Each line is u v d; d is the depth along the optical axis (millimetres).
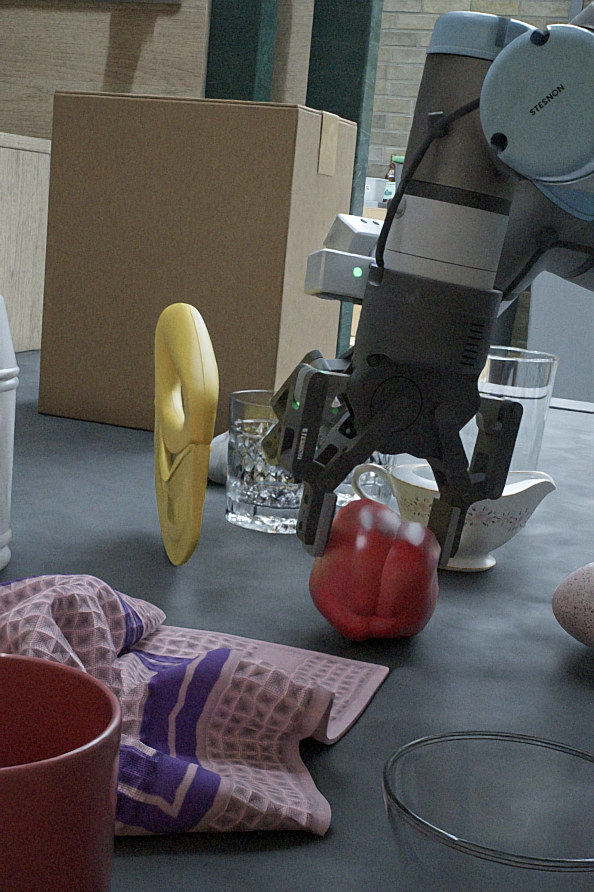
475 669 673
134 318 1260
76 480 1029
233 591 771
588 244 768
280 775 518
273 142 1181
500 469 721
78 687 362
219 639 665
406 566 669
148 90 1862
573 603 701
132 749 462
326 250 725
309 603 761
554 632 749
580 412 1705
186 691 522
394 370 681
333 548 682
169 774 458
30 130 1940
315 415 670
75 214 1267
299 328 1259
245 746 535
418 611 677
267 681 524
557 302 4870
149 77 1858
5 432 744
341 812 498
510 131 512
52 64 1910
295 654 661
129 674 588
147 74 1858
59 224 1275
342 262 729
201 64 1827
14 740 374
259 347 1216
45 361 1304
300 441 671
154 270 1244
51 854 309
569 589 707
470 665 679
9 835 301
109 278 1263
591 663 700
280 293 1201
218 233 1214
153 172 1230
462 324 659
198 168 1212
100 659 528
